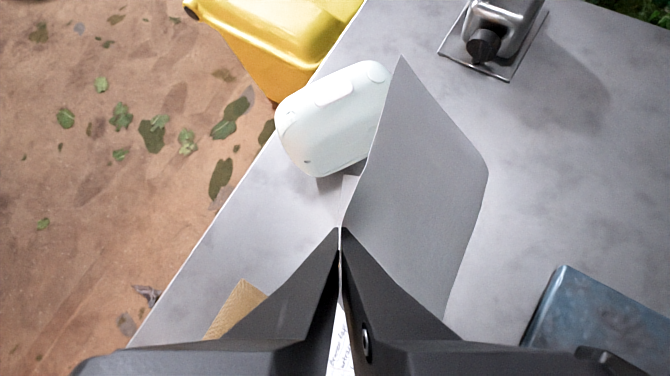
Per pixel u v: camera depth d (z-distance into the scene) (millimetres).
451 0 312
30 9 1507
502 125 274
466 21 272
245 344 59
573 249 242
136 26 1398
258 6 791
